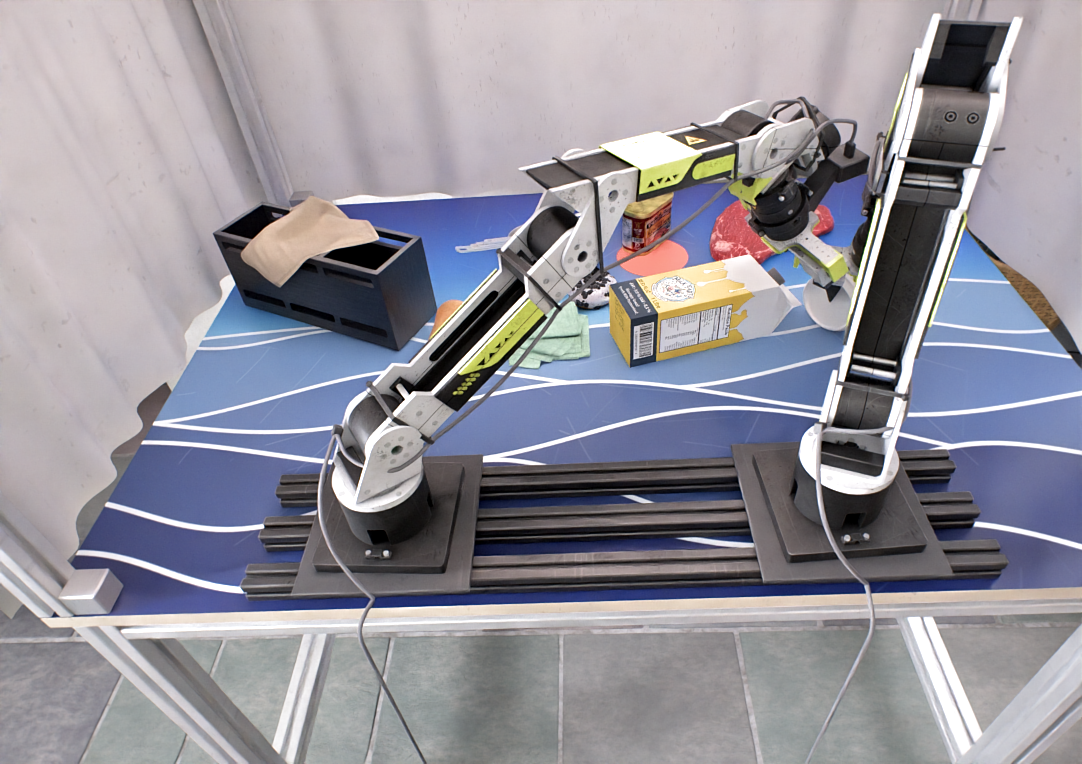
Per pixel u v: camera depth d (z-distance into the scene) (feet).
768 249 3.878
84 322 2.998
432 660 5.303
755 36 4.052
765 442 2.918
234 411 3.270
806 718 4.822
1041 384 3.061
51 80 2.833
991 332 3.334
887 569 2.319
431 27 3.973
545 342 3.422
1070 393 3.011
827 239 4.016
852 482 2.252
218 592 2.558
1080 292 3.223
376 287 3.251
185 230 3.641
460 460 2.795
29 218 2.709
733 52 4.079
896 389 2.158
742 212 4.190
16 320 2.629
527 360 3.375
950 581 2.402
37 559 2.406
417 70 4.196
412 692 5.133
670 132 2.399
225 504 2.861
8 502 2.261
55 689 5.327
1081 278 3.215
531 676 5.164
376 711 5.054
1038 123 3.388
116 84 3.143
